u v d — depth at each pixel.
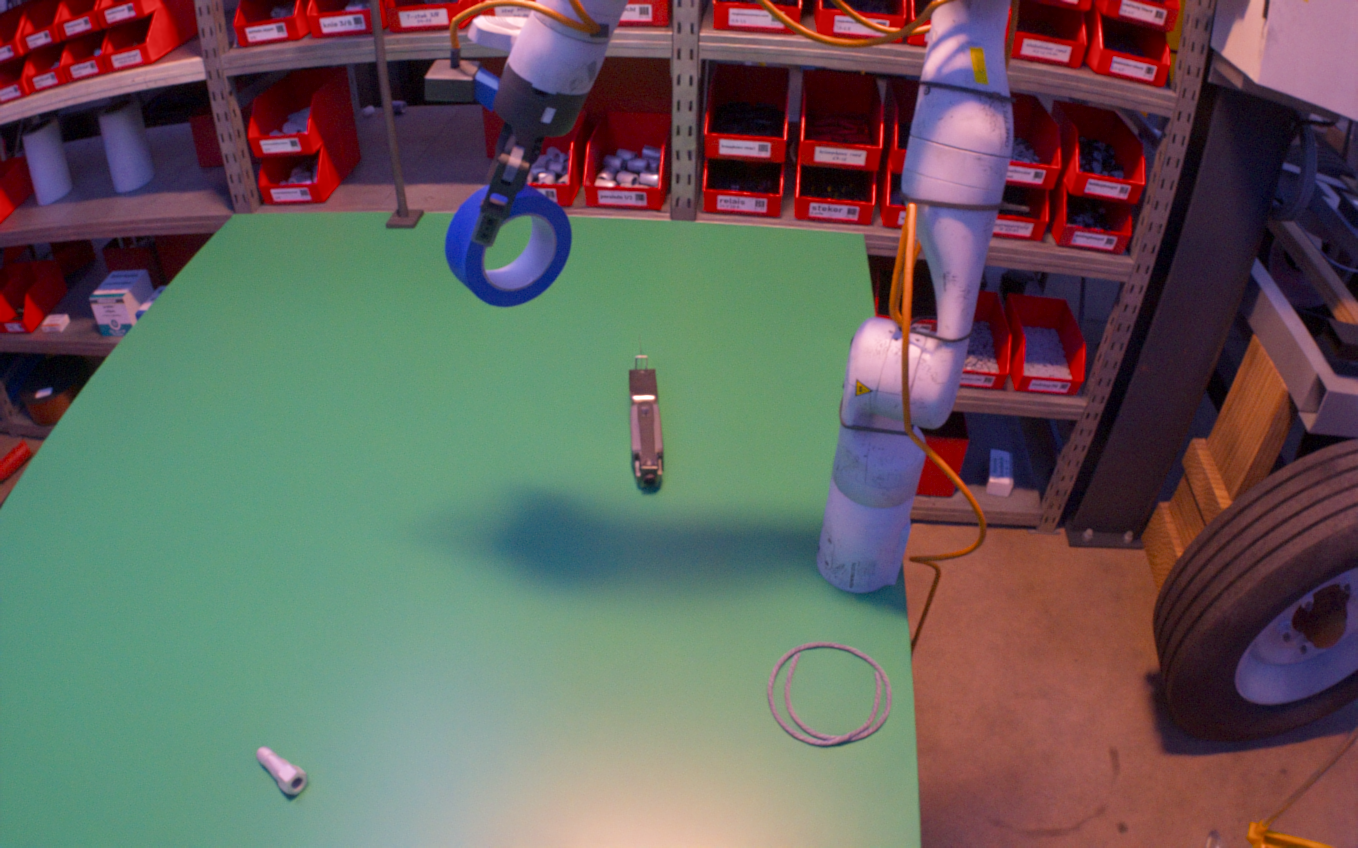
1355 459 1.237
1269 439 1.609
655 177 1.762
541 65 0.676
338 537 1.048
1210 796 1.549
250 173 1.730
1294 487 1.290
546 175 1.796
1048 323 2.038
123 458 1.145
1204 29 1.302
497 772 0.819
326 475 1.130
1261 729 1.560
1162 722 1.715
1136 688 1.792
